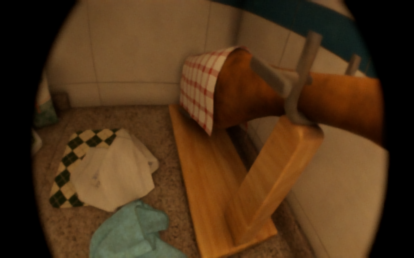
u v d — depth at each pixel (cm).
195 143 49.6
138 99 61.9
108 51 49.2
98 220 32.5
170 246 31.0
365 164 22.1
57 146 42.0
